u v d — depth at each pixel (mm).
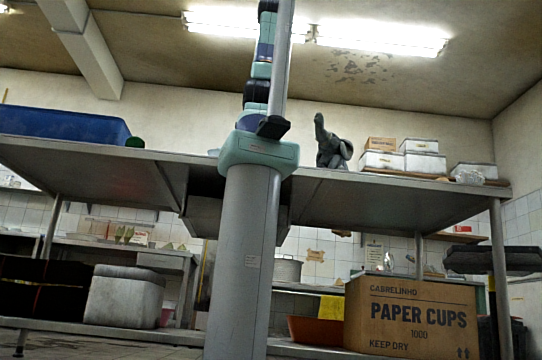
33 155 1711
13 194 4689
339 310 3788
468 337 1439
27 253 4490
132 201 2265
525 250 2075
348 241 4658
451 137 5112
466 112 5090
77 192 2202
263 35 1494
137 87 5173
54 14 3696
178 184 1888
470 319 1458
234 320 1106
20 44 4680
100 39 4345
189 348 3709
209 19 3897
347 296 1713
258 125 1324
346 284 1757
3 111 1619
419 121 5166
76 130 1614
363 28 3880
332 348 1622
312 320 1832
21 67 5142
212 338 1114
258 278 1153
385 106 5148
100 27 4254
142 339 1366
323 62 4432
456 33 3820
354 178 1539
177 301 4390
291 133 5051
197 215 1823
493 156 5052
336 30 3910
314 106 5179
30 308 1438
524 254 2114
